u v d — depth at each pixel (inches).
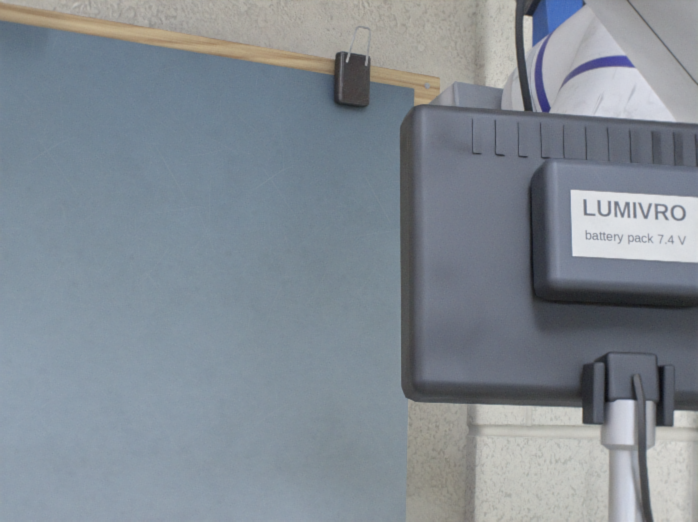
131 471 52.62
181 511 53.45
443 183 22.42
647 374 21.76
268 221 56.04
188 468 53.70
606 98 34.27
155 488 53.02
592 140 22.96
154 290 53.55
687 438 52.07
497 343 22.05
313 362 56.56
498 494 59.35
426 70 61.36
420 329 21.92
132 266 53.20
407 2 61.11
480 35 62.38
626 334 22.43
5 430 50.48
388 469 57.85
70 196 52.23
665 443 52.71
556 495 56.79
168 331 53.71
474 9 62.76
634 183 22.10
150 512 52.86
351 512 56.90
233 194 55.40
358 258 57.87
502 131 22.73
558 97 35.65
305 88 57.25
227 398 54.67
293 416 55.97
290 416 55.90
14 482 50.50
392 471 57.94
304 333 56.45
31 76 51.84
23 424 50.80
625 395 21.64
